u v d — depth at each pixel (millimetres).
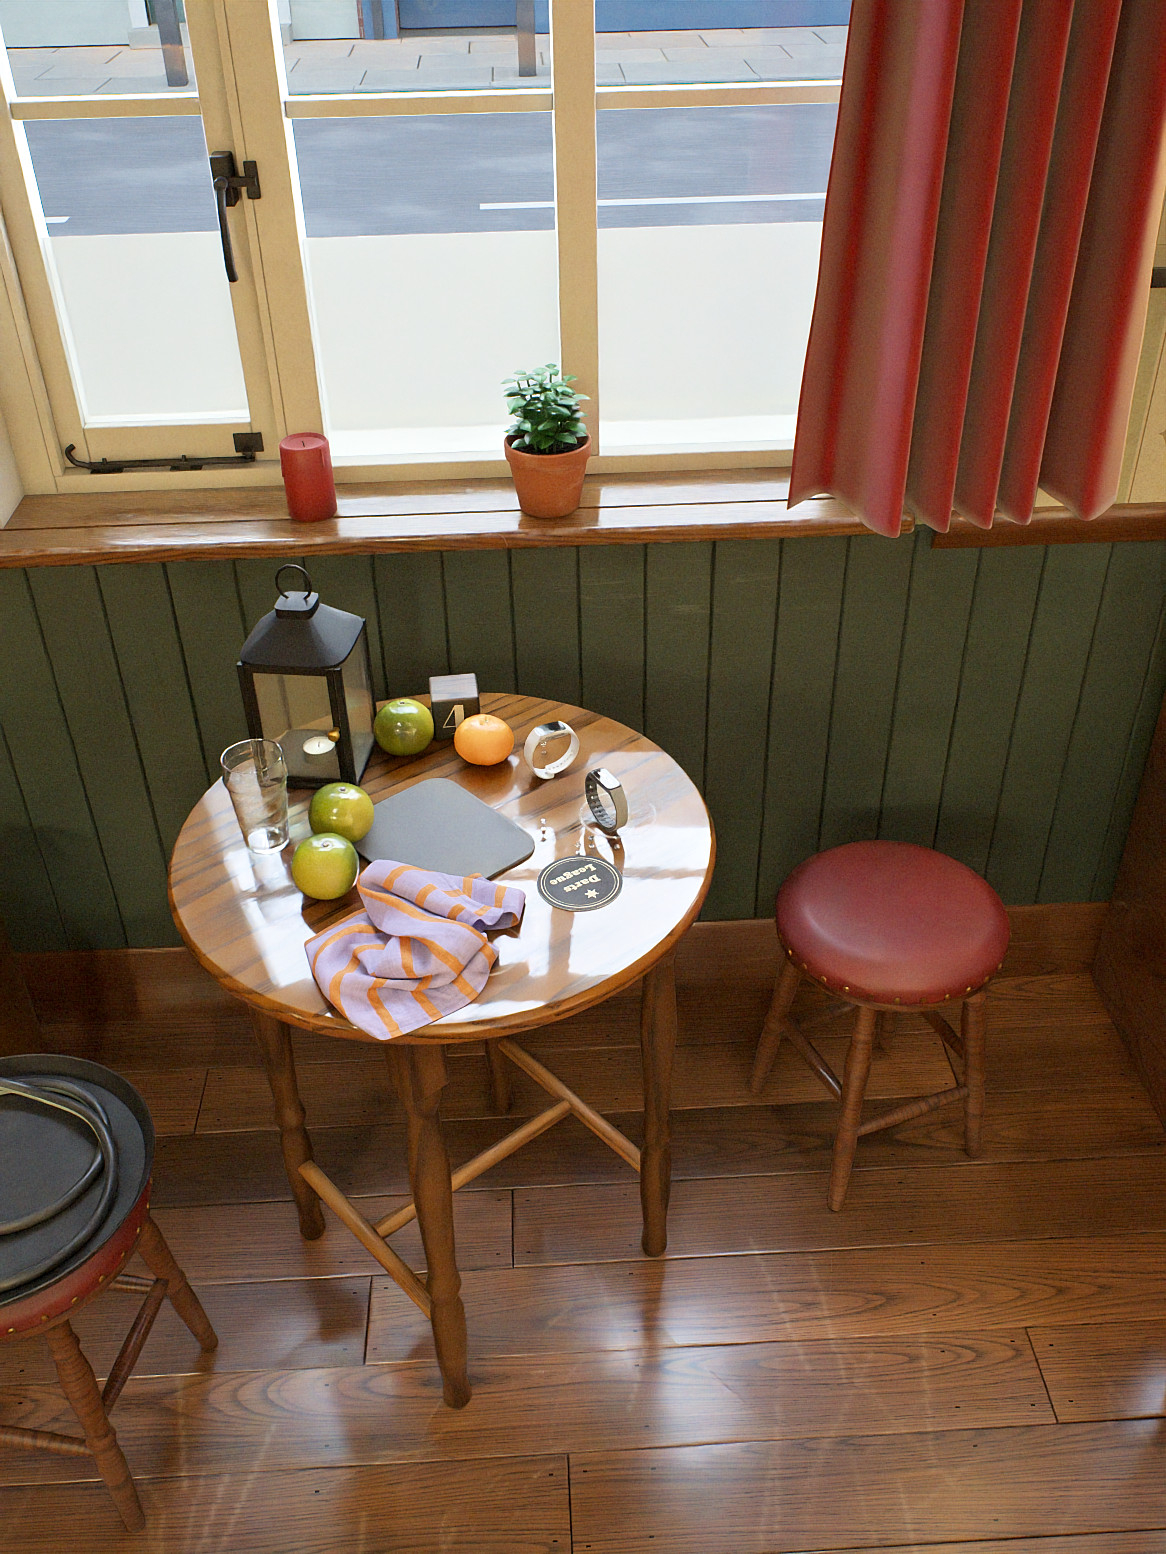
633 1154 1952
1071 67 1505
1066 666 2122
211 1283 1995
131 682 2055
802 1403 1833
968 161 1533
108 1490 1669
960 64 1529
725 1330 1920
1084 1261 1998
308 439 1892
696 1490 1742
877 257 1632
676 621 2043
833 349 1744
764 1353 1891
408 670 2067
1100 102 1483
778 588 2023
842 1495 1734
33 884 2260
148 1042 2375
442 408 1990
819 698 2132
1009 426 1759
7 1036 2011
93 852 2230
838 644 2083
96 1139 1614
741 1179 2124
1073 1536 1690
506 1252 2027
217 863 1578
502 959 1442
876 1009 1861
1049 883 2370
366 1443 1799
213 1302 1969
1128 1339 1898
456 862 1565
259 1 1659
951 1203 2082
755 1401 1836
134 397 1965
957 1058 2314
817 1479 1751
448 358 1949
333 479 1905
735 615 2042
